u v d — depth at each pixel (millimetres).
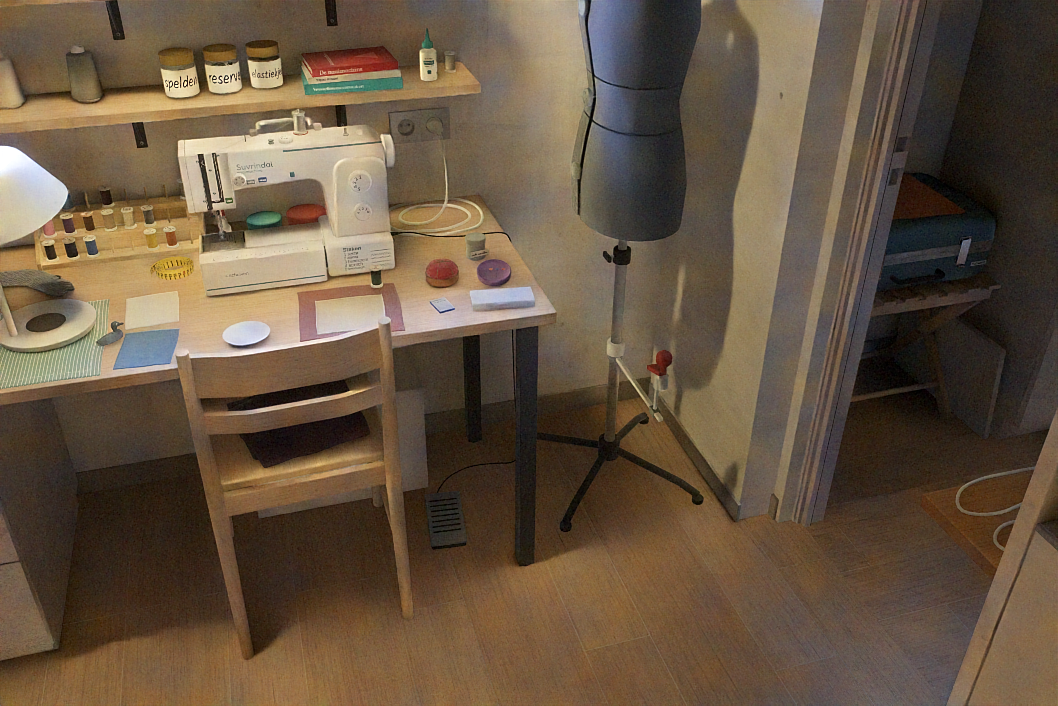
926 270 2566
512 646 2203
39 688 2097
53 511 2287
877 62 1912
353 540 2493
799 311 2247
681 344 2747
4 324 1911
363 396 1912
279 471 2016
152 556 2439
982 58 2697
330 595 2331
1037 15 2492
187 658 2168
